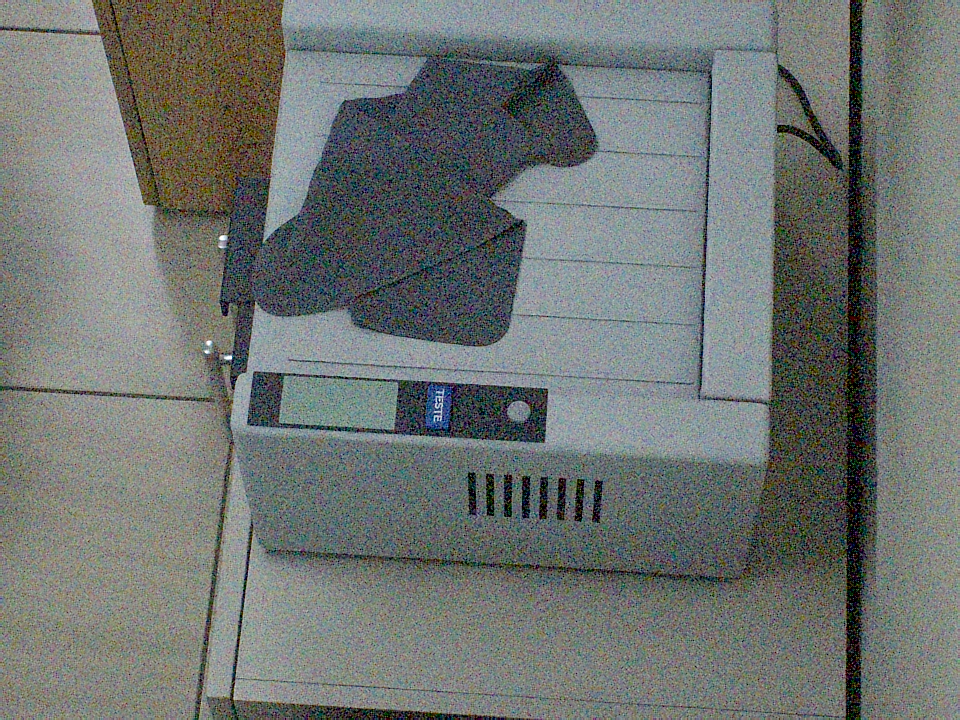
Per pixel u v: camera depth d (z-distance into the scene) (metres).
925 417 1.547
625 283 1.715
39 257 2.739
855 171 2.041
